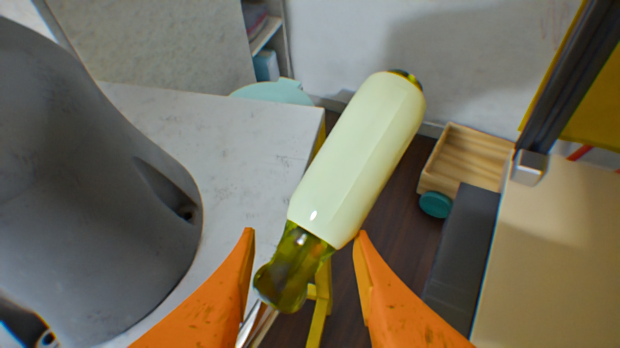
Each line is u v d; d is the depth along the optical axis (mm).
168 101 534
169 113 520
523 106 1205
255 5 1241
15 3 601
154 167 360
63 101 262
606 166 1242
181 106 527
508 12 1021
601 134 304
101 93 315
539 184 296
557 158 309
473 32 1098
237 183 444
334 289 1120
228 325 122
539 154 290
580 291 247
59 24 630
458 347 114
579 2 939
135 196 327
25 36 269
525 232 273
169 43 860
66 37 649
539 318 239
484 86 1209
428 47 1189
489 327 237
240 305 145
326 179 163
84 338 334
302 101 950
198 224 403
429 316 126
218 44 1021
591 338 230
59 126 258
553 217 279
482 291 251
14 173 242
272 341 1045
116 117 326
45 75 258
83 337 333
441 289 256
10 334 319
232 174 452
